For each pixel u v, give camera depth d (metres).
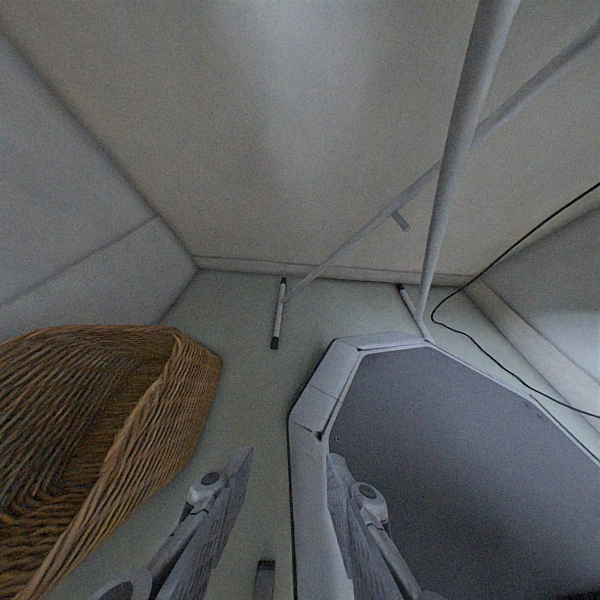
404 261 0.649
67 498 0.301
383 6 0.246
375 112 0.320
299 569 0.178
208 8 0.254
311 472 0.195
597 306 0.447
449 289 0.750
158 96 0.323
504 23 0.130
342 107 0.316
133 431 0.209
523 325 0.555
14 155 0.298
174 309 0.593
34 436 0.304
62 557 0.162
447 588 0.147
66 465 0.340
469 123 0.168
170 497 0.320
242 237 0.588
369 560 0.050
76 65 0.309
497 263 0.640
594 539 0.173
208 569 0.055
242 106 0.323
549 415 0.233
